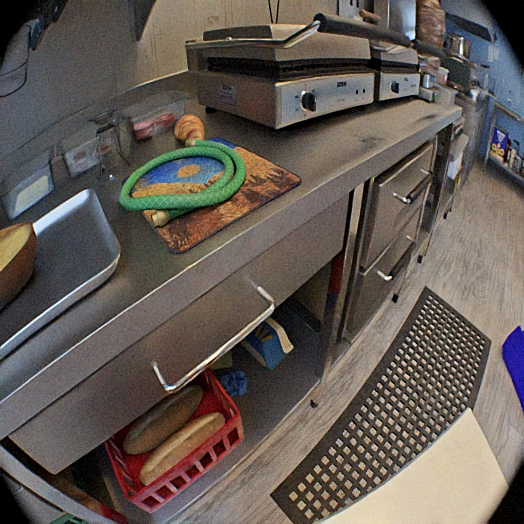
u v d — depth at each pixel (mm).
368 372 1143
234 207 372
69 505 319
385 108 766
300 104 521
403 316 1330
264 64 495
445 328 1241
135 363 307
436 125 753
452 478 109
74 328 244
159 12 658
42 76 500
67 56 530
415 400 1007
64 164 595
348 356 1209
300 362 978
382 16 1216
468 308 1310
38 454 232
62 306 247
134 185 441
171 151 488
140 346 303
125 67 676
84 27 525
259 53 477
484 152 2916
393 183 636
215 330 388
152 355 322
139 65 704
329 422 1012
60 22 463
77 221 377
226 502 820
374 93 738
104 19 555
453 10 1720
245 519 777
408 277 1514
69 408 254
